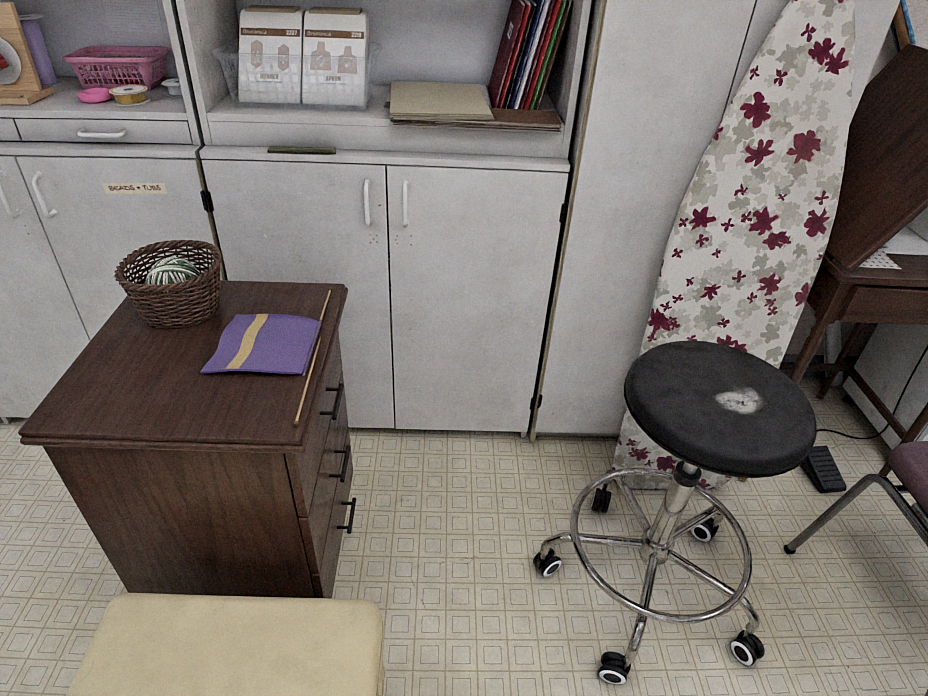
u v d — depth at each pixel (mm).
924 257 1395
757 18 1114
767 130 1167
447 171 1321
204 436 887
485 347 1632
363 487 1696
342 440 1404
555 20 1257
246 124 1290
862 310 1356
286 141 1316
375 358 1651
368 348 1628
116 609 975
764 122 1158
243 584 1174
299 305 1183
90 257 1438
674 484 1240
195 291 1059
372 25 1454
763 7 1102
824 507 1708
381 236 1418
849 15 1052
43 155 1280
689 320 1412
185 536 1071
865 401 1978
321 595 1206
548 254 1455
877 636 1392
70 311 1537
